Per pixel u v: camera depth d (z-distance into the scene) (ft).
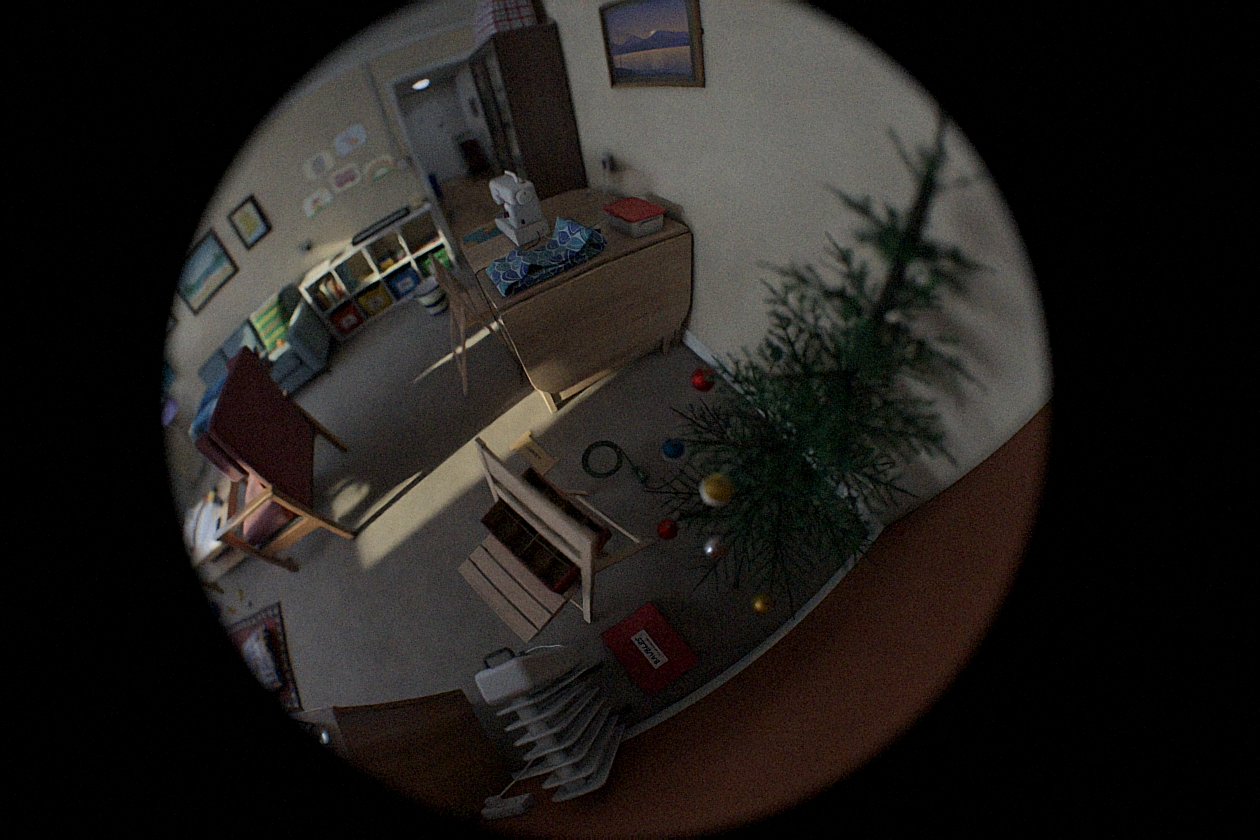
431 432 5.983
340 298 7.894
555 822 1.104
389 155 6.776
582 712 2.546
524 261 3.805
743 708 1.905
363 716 1.430
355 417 6.587
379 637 3.695
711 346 5.725
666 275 4.780
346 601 4.047
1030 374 1.176
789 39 1.460
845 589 2.834
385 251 8.300
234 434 2.625
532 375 4.754
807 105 1.865
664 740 2.095
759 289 3.959
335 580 4.281
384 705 1.736
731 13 1.605
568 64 4.015
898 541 2.600
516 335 4.141
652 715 2.927
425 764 1.503
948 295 1.732
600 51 3.278
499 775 2.068
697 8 1.766
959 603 0.924
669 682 3.175
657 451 5.154
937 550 1.639
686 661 3.231
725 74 2.269
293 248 6.658
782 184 2.716
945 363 1.023
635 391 5.886
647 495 4.759
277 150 4.417
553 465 5.231
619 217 4.230
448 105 15.964
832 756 0.712
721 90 2.467
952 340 1.031
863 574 2.751
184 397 5.291
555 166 5.621
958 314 1.709
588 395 5.975
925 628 1.045
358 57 3.943
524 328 4.135
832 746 0.784
